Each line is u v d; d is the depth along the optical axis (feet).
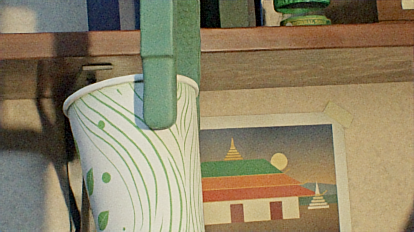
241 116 2.614
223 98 2.611
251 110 2.629
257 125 2.624
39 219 2.434
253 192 2.596
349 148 2.695
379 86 2.745
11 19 2.479
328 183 2.660
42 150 2.458
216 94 2.607
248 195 2.591
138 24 1.903
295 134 2.651
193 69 1.709
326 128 2.679
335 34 1.975
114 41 1.844
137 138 1.457
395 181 2.721
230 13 1.977
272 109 2.646
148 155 1.454
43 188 2.447
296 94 2.672
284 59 2.078
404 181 2.729
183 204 1.462
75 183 2.455
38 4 2.503
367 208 2.687
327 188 2.657
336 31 1.977
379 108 2.737
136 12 1.905
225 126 2.598
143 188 1.442
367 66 2.322
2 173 2.423
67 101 1.527
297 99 2.670
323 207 2.647
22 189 2.432
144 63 1.437
